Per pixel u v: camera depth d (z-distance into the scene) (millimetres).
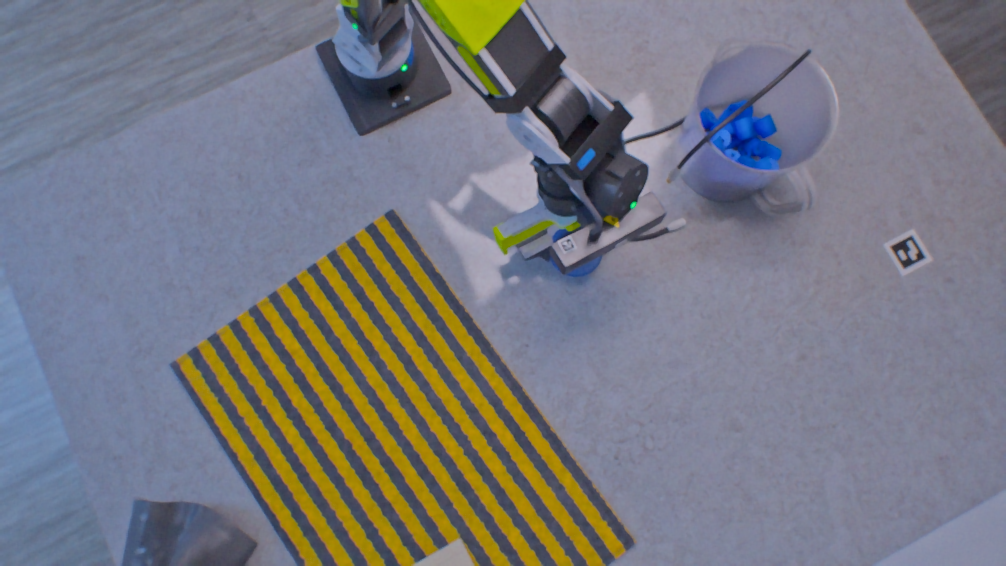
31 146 1835
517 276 878
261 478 827
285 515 819
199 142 912
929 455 837
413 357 855
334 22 1904
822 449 838
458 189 900
